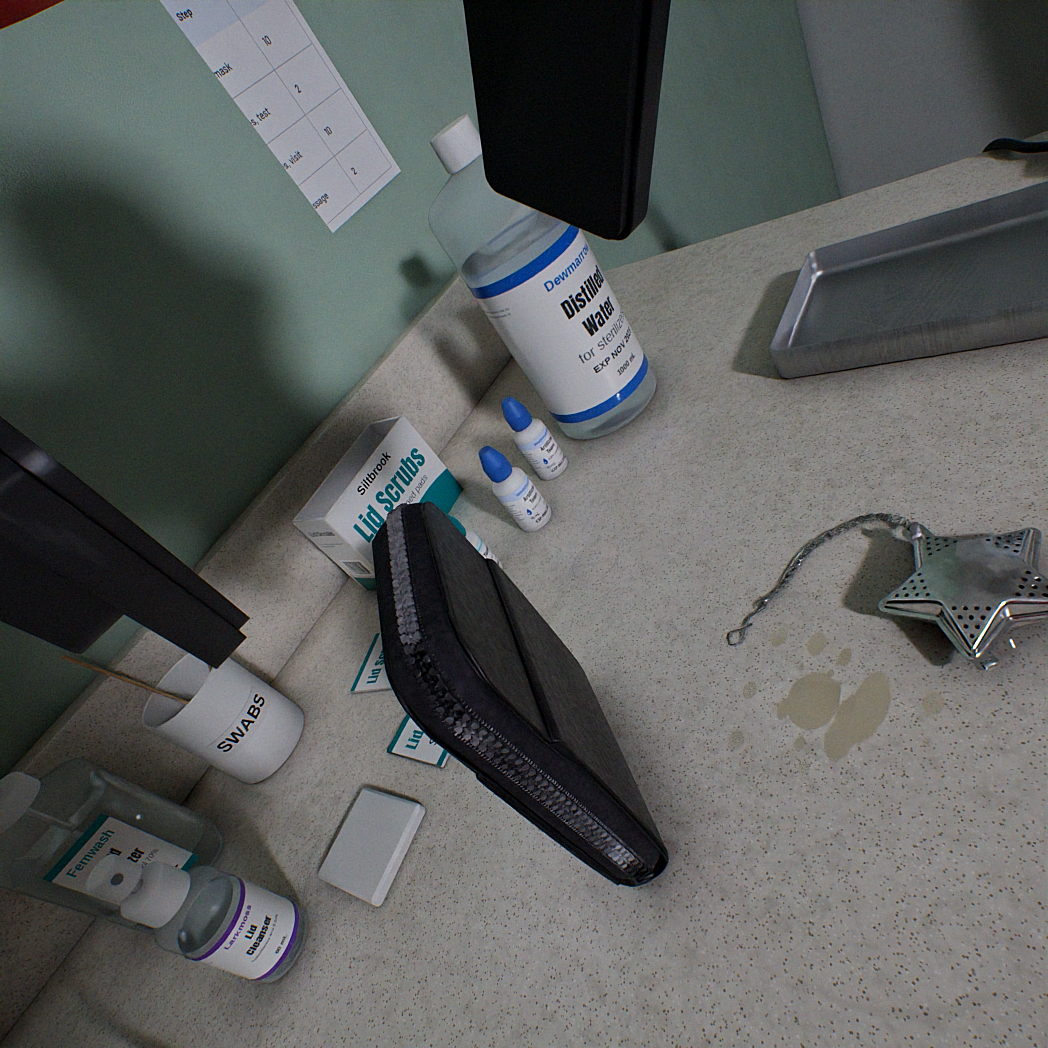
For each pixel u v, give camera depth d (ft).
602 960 0.834
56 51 1.398
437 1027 0.887
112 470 1.479
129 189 1.493
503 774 0.656
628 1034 0.767
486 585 0.842
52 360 1.395
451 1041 0.866
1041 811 0.709
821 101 4.511
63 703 1.424
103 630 0.240
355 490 1.572
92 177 1.442
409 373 1.984
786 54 4.108
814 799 0.831
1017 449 1.016
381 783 1.247
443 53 2.137
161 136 1.539
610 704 1.094
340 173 1.870
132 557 0.199
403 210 2.037
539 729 0.655
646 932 0.829
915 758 0.803
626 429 1.622
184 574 0.226
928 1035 0.642
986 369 1.154
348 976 1.009
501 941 0.919
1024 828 0.707
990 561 0.843
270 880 1.229
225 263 1.648
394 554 0.727
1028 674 0.801
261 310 1.718
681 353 1.727
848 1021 0.677
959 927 0.681
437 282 2.143
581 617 1.266
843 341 1.289
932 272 1.389
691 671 1.054
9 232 1.343
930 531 0.998
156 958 1.250
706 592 1.147
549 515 1.535
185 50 1.575
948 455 1.074
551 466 1.619
